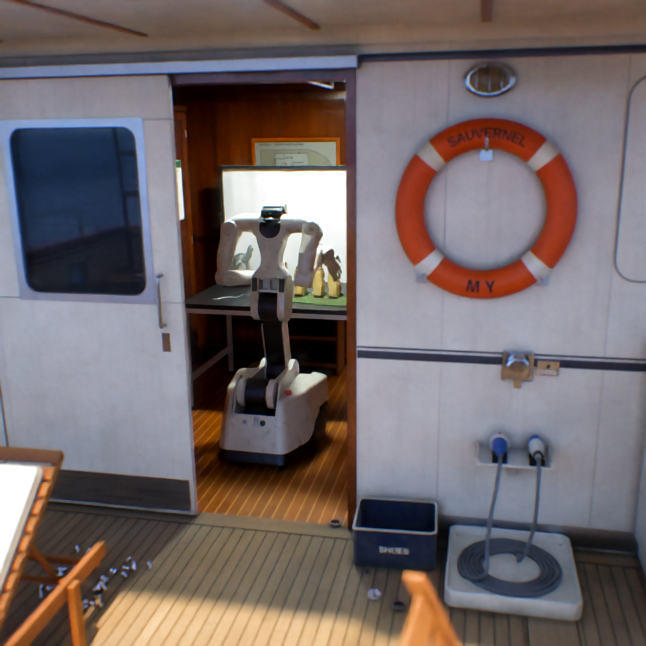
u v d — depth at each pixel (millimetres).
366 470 3268
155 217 3122
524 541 3158
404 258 2996
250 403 3902
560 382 2993
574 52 2678
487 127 2706
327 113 5238
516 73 2737
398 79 2827
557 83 2717
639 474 3022
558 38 2679
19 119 3136
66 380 3414
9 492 2325
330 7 2342
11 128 3151
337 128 5250
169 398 3327
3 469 2376
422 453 3193
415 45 2784
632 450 3003
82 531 3355
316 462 4021
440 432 3152
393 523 3276
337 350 5384
